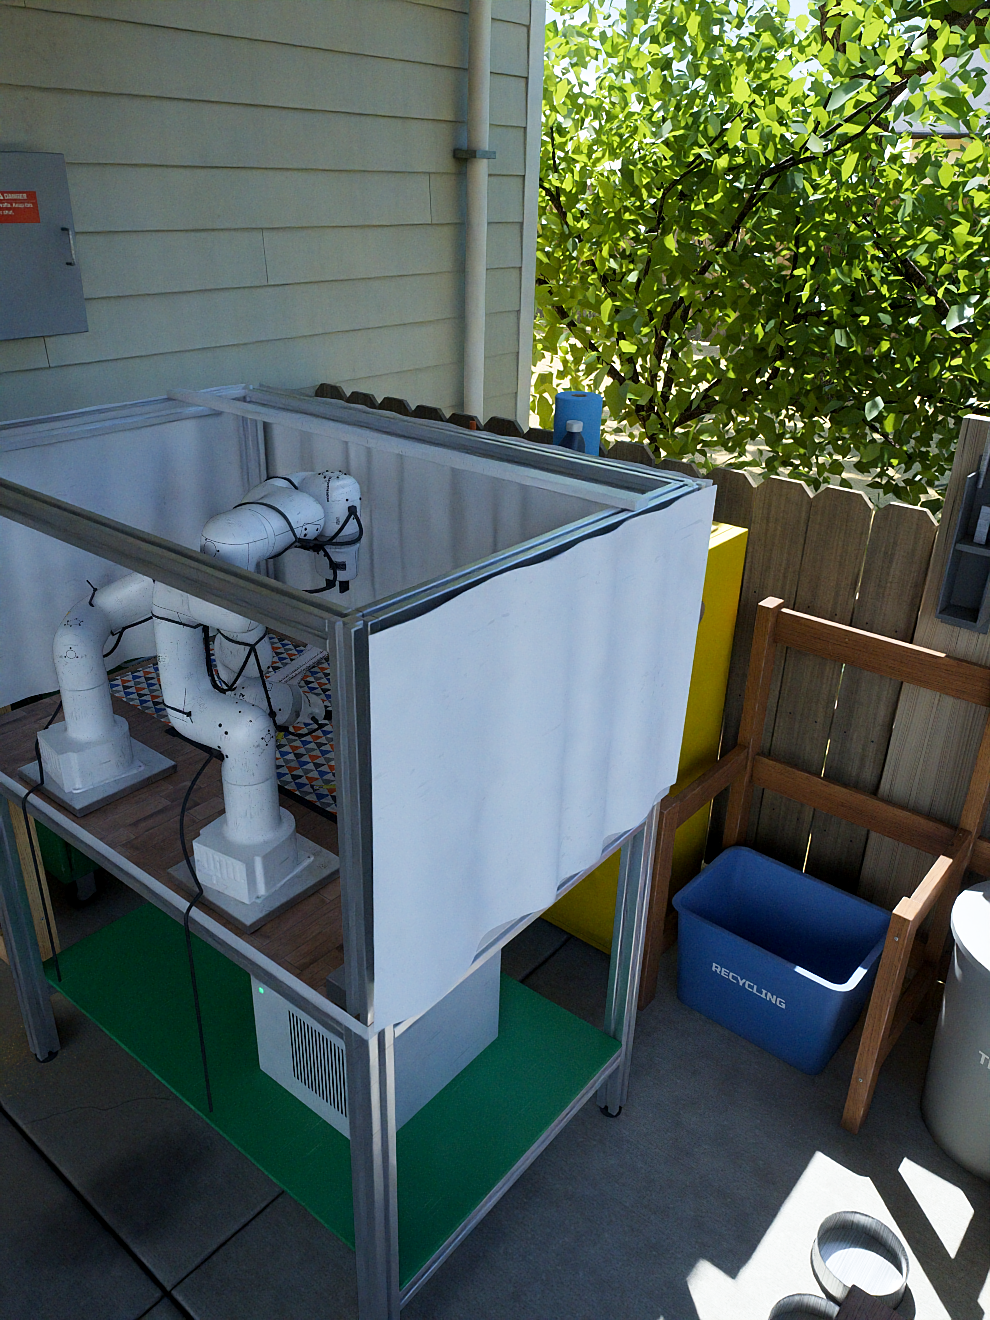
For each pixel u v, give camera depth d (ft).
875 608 7.853
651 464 8.732
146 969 7.365
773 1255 6.315
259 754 4.756
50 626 6.780
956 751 7.646
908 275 13.188
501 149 12.366
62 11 8.067
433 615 3.670
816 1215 6.567
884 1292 6.108
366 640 3.589
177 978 7.291
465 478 6.417
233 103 9.475
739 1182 6.770
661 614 5.184
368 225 11.140
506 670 4.253
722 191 13.386
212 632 7.825
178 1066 6.579
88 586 6.919
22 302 8.129
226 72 9.308
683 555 5.255
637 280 16.371
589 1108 7.278
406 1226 5.620
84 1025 7.860
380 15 10.440
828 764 8.555
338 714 3.700
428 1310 5.956
